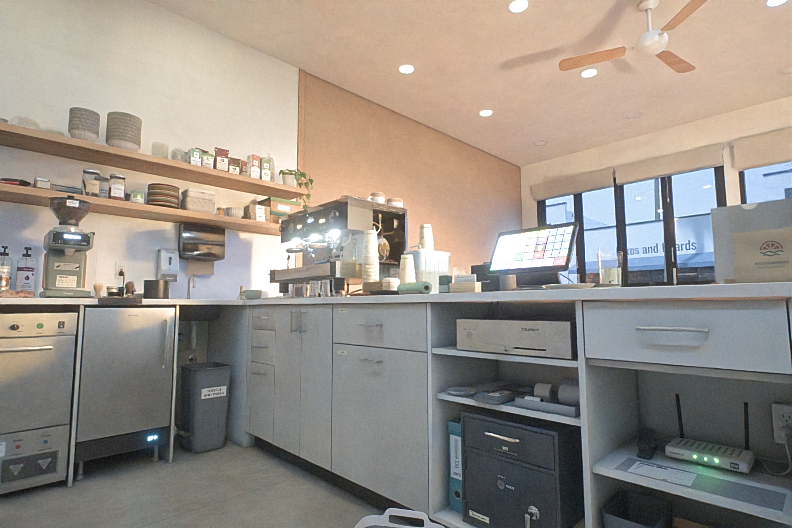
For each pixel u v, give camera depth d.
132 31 2.968
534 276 1.577
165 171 2.922
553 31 3.402
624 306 1.123
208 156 3.024
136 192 2.671
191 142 3.195
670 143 5.234
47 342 2.047
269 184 3.292
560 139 5.604
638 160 5.482
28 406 1.982
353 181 4.279
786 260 0.908
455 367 1.690
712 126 4.937
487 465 1.431
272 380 2.433
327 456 2.013
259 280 3.484
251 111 3.555
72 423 2.089
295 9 3.139
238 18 3.235
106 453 2.183
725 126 4.849
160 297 2.428
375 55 3.717
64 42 2.691
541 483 1.293
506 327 1.370
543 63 3.849
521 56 3.740
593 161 5.894
